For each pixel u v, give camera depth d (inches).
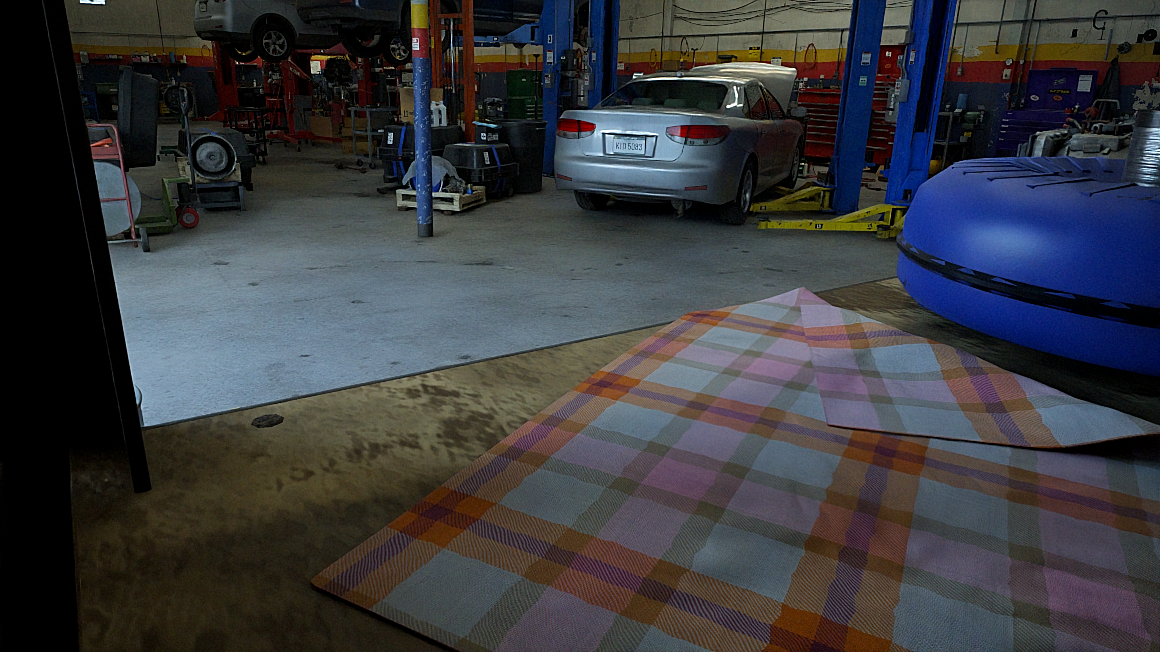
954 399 15.16
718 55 585.88
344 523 10.88
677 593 9.42
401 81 974.78
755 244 265.32
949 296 17.82
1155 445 13.37
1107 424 13.28
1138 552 10.42
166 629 8.77
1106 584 9.74
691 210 329.80
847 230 282.50
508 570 9.80
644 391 15.41
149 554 10.11
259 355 154.32
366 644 8.60
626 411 14.48
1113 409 13.77
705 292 205.33
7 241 12.04
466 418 14.24
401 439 13.39
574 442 13.23
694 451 12.99
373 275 215.91
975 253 16.98
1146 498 11.78
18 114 11.67
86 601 9.20
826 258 246.72
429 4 383.77
